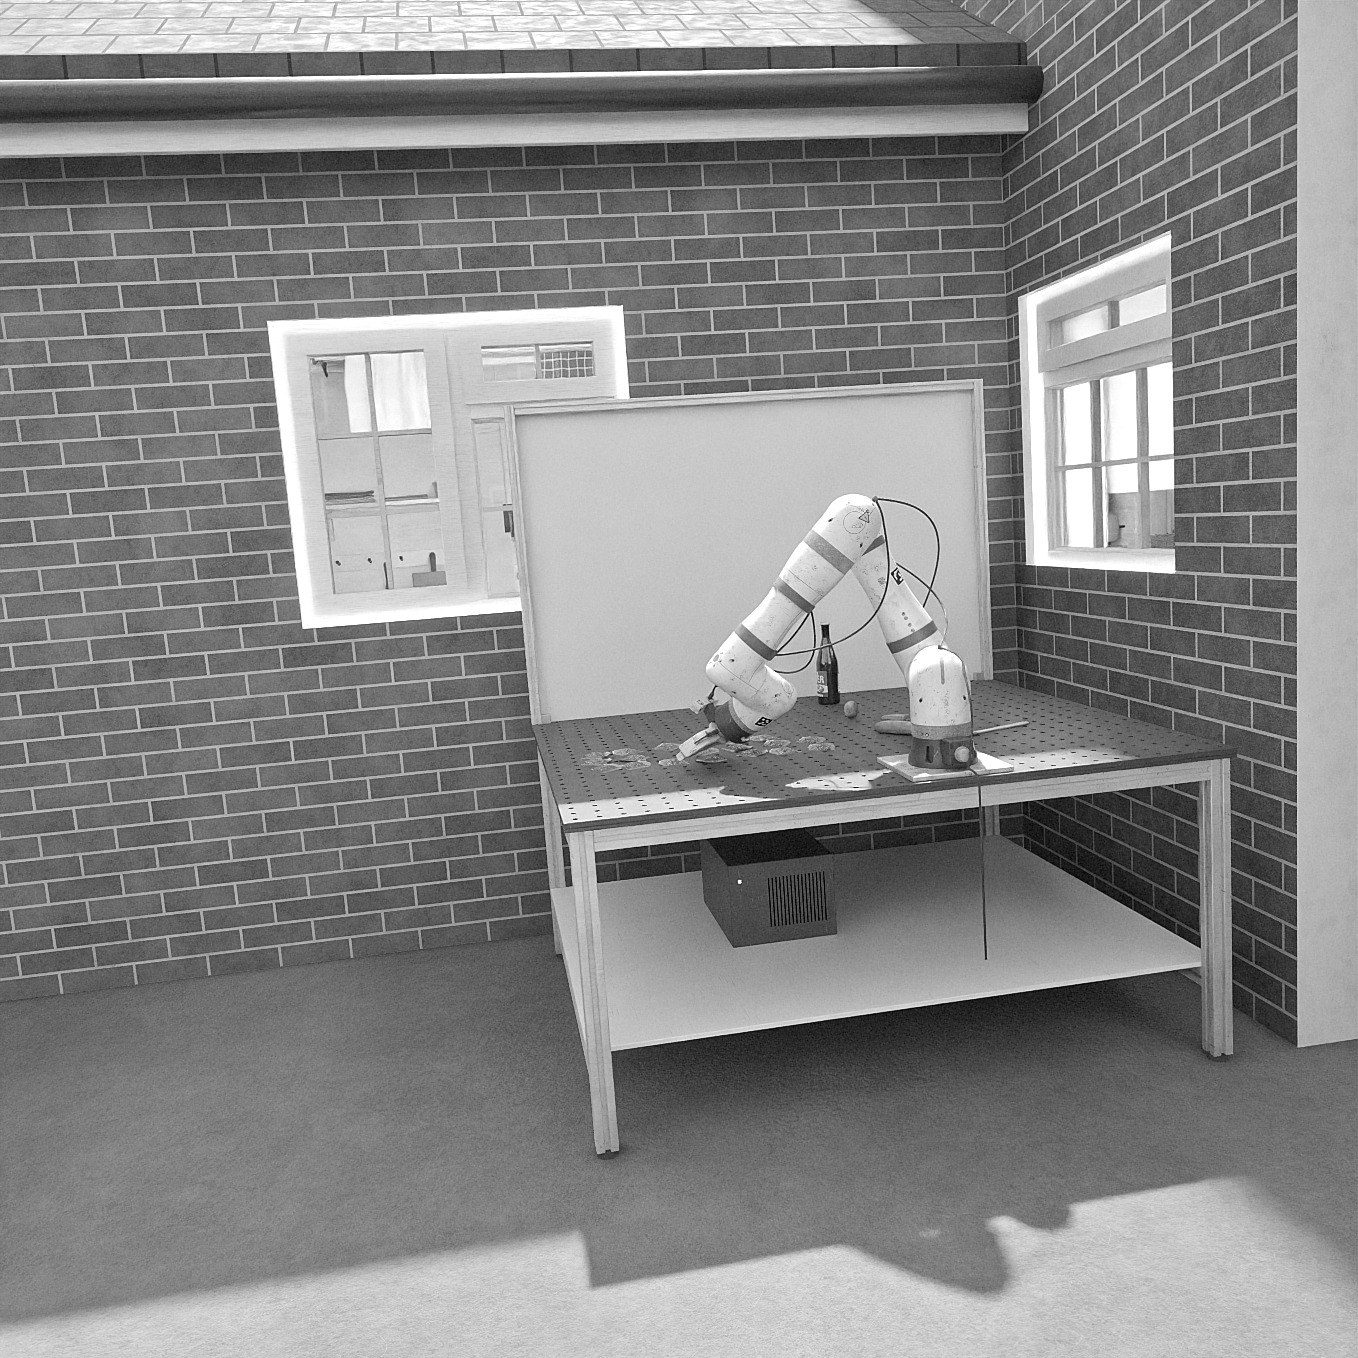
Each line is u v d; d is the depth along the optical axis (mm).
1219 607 2969
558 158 3695
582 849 2467
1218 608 2974
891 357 3939
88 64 3278
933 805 2578
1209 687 3042
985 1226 2222
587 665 3711
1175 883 3283
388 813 3860
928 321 3944
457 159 3648
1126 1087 2697
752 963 2982
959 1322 1969
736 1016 2675
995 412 4020
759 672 2695
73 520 3600
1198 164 2891
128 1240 2381
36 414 3548
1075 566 3743
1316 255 2588
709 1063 2962
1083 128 3398
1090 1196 2293
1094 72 3314
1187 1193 2280
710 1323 2010
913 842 4165
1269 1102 2589
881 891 3463
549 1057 3060
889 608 2795
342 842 3848
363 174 3610
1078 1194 2302
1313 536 2670
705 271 3808
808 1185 2398
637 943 3182
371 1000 3525
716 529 3728
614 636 3714
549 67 3469
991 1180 2369
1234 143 2753
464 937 3951
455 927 3942
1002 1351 1896
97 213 3508
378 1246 2298
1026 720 3173
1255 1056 2798
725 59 3545
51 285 3512
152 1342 2068
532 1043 3150
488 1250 2259
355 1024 3359
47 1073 3187
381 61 3395
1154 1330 1919
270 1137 2752
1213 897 2724
